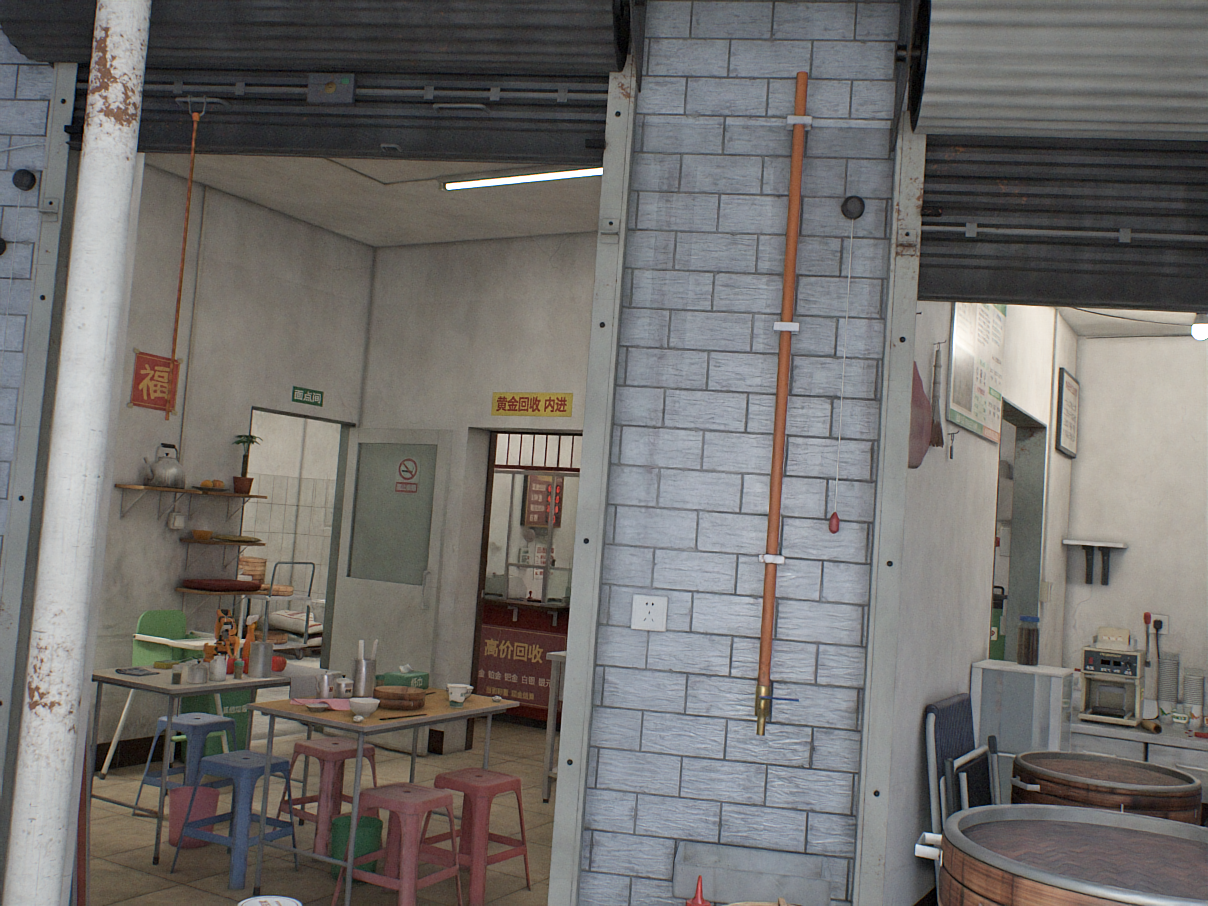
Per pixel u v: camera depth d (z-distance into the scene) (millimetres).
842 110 2868
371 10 2692
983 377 3998
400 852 4668
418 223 7380
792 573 2801
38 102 3168
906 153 2785
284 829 4822
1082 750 5116
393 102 2990
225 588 6704
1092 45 2425
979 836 1722
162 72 3080
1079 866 1559
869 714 2700
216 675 5070
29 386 3050
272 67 3045
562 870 2769
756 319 2858
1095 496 5696
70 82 3100
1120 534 5625
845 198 2851
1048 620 5329
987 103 2516
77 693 1724
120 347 3401
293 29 2753
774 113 2891
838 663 2771
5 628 3008
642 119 2935
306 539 12596
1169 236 2695
